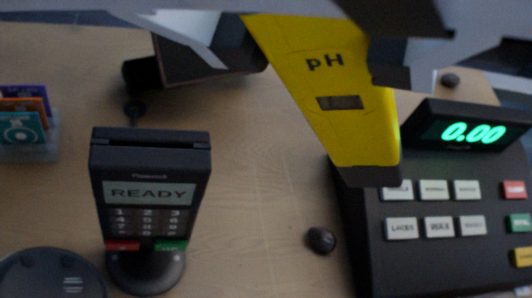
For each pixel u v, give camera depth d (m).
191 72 0.526
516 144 0.623
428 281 0.503
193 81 0.529
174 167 0.288
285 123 0.641
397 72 0.092
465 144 0.564
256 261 0.512
